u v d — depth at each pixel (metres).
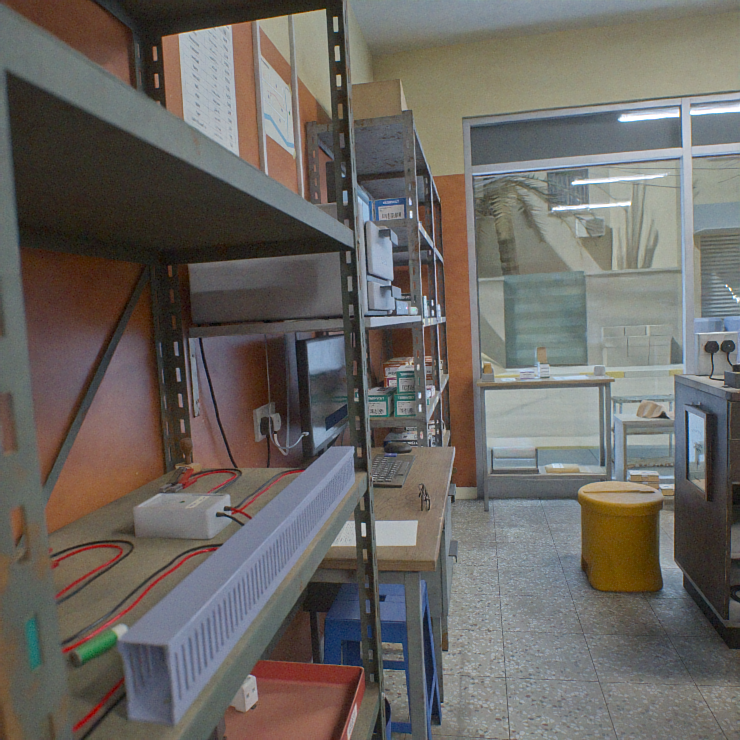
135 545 0.735
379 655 1.074
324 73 2.467
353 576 1.185
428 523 1.327
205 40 1.346
